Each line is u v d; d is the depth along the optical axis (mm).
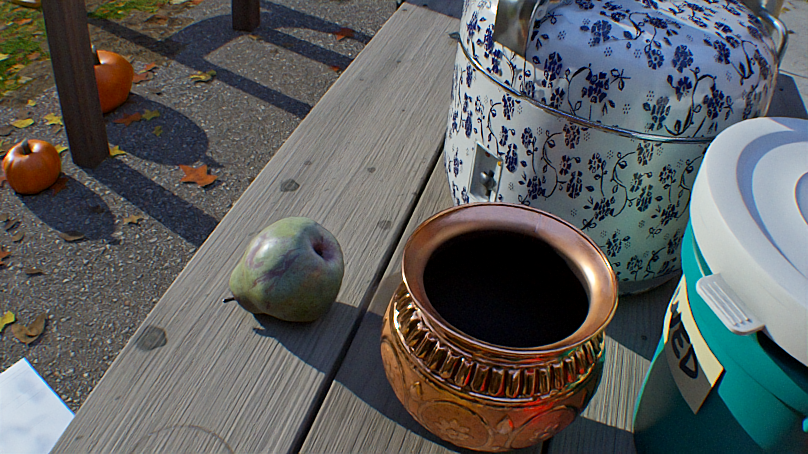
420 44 877
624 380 478
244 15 2684
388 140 695
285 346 480
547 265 430
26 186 1787
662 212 461
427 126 721
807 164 355
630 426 447
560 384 345
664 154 430
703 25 427
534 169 468
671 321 387
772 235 301
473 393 342
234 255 548
